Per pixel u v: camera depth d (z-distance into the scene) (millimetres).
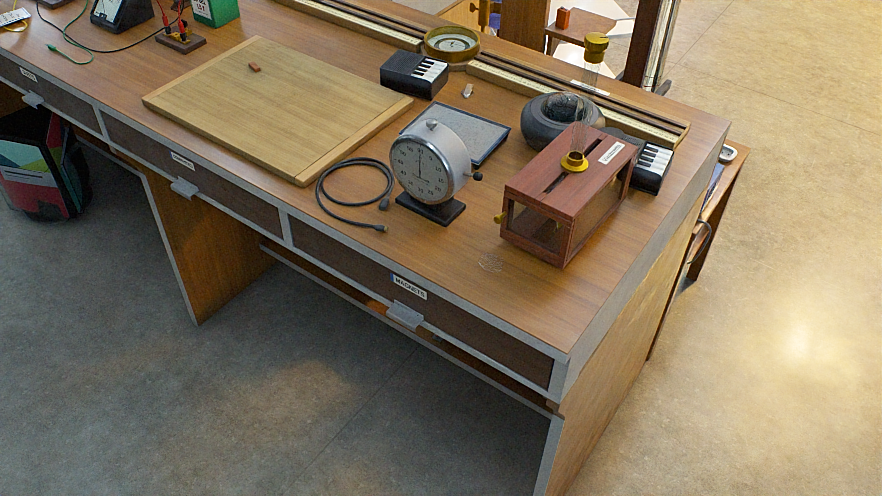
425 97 1338
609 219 1110
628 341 1385
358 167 1194
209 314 1972
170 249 1739
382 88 1341
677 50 3099
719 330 1972
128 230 2227
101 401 1775
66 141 2250
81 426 1722
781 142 2620
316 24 1554
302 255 1238
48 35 1516
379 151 1226
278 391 1809
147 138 1344
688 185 1185
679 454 1695
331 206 1122
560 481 1439
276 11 1597
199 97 1313
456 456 1686
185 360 1872
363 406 1782
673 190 1163
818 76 2972
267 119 1263
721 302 2046
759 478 1649
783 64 3036
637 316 1339
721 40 3176
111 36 1512
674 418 1767
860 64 3058
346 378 1842
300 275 2100
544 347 945
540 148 1189
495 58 1410
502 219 1008
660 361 1893
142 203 2320
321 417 1757
